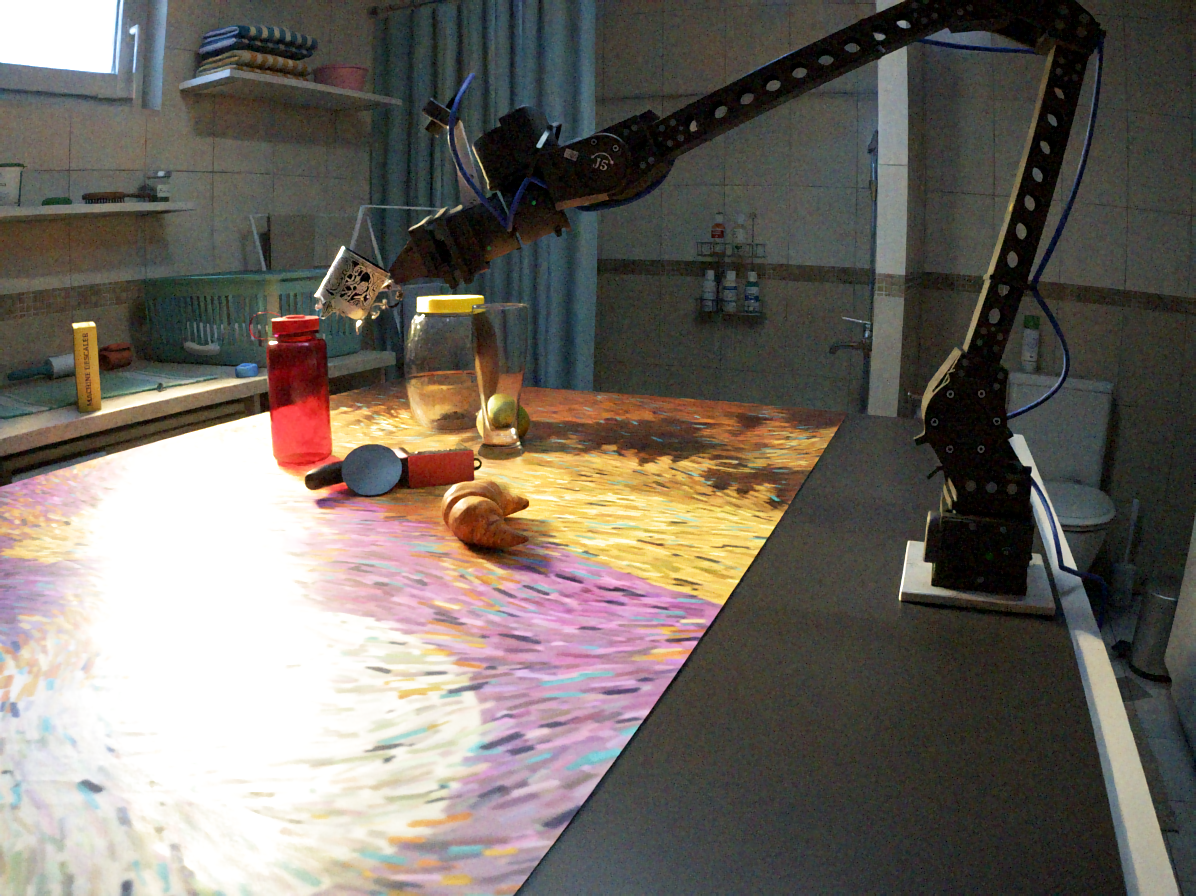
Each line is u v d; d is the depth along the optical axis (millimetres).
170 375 1709
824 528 929
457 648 638
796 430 1430
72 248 1808
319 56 2515
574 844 417
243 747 484
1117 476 2745
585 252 2544
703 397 3338
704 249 3215
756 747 509
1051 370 2782
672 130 744
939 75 2724
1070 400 2614
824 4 2827
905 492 1068
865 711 547
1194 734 1648
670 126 744
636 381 3438
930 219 2854
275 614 682
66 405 1384
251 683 565
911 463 1217
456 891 375
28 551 782
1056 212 2662
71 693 518
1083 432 2615
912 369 2756
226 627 651
